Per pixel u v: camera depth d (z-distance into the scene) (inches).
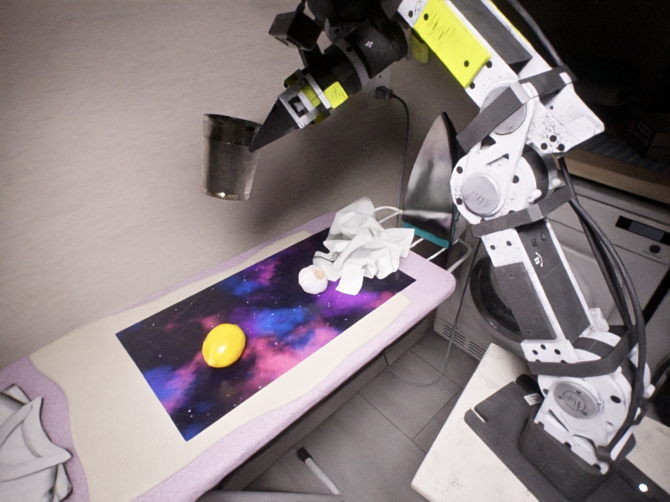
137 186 25.96
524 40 15.56
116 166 24.58
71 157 22.76
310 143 34.44
